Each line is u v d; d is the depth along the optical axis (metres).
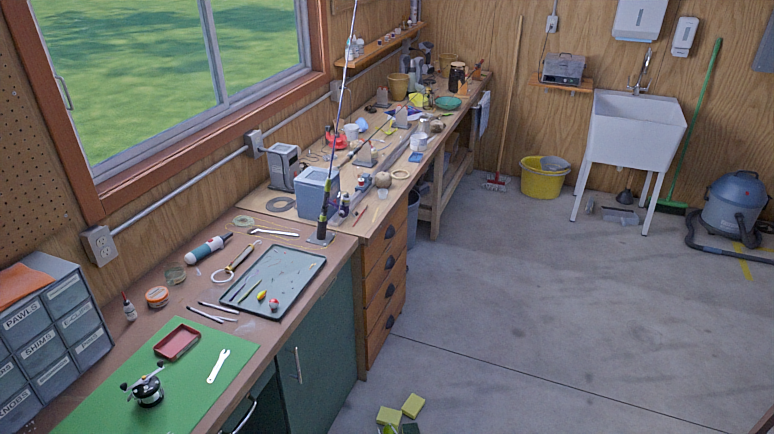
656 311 2.727
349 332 2.026
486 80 3.584
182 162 1.679
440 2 3.650
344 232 1.851
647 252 3.208
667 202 3.569
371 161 2.353
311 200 1.860
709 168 3.513
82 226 1.373
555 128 3.800
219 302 1.501
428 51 3.609
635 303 2.784
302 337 1.598
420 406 2.160
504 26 3.563
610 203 3.757
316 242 1.782
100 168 1.465
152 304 1.480
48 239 1.283
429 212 3.240
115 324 1.427
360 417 2.149
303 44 2.447
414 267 3.070
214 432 1.161
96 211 1.392
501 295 2.845
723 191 3.208
